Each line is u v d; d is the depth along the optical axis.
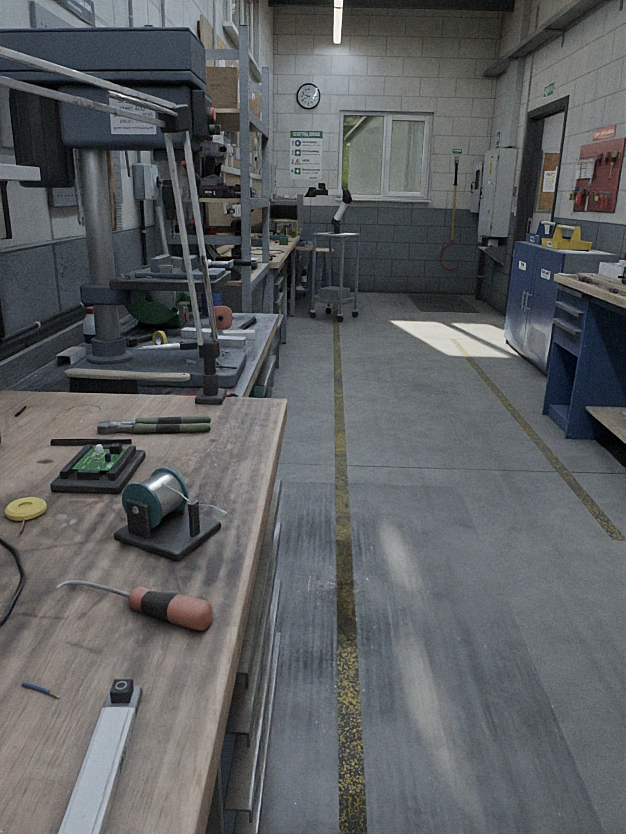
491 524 2.529
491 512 2.626
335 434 3.447
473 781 1.401
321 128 7.855
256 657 0.835
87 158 1.389
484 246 7.334
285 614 1.963
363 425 3.591
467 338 5.862
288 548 2.331
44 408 1.078
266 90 3.261
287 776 1.407
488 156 7.079
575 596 2.074
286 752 1.470
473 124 7.777
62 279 1.778
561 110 5.600
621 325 3.224
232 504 0.759
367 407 3.897
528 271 5.008
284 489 2.796
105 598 0.578
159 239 2.707
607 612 1.993
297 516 2.564
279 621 1.930
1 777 0.395
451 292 8.508
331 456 3.158
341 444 3.311
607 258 4.257
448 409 3.890
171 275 1.438
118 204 2.231
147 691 0.470
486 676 1.718
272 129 7.793
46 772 0.400
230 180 4.442
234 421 1.035
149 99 0.836
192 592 0.590
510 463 3.116
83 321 1.901
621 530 2.497
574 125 5.098
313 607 1.999
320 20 7.437
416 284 8.488
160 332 1.802
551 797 1.362
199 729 0.438
